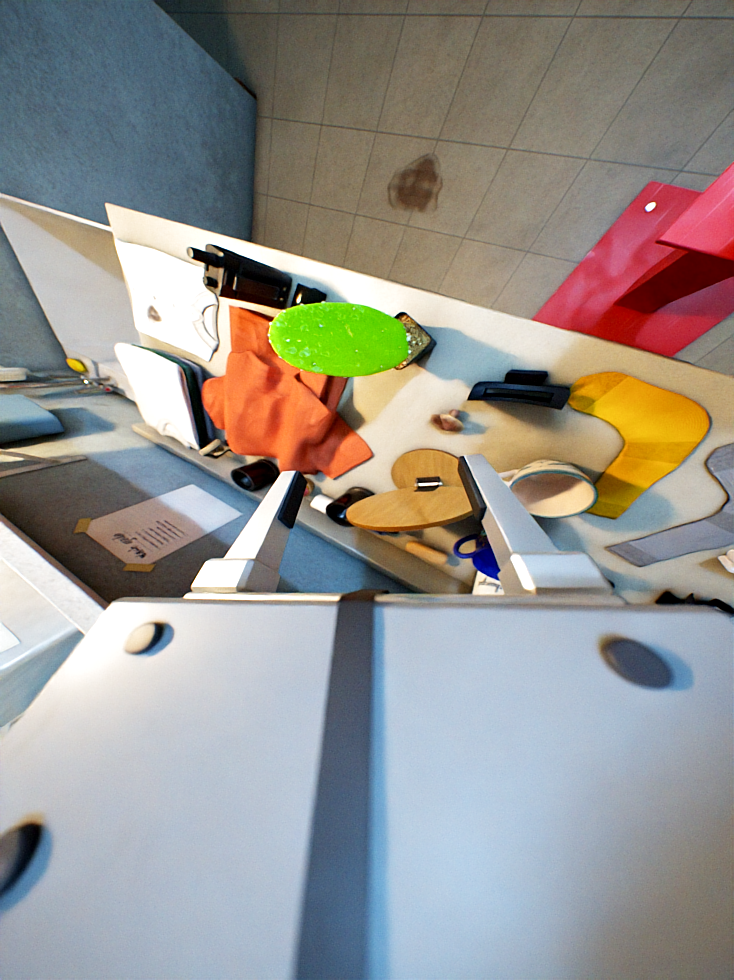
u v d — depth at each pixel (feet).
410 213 3.025
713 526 1.089
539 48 2.114
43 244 2.571
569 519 1.370
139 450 2.473
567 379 1.049
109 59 2.260
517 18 2.086
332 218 3.397
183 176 3.044
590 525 1.337
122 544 1.675
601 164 2.279
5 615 0.807
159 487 2.158
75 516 1.755
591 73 2.073
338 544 2.072
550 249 2.688
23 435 2.124
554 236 2.627
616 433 1.074
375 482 1.876
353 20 2.453
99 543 1.647
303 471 1.963
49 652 0.792
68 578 0.781
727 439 0.936
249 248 1.344
